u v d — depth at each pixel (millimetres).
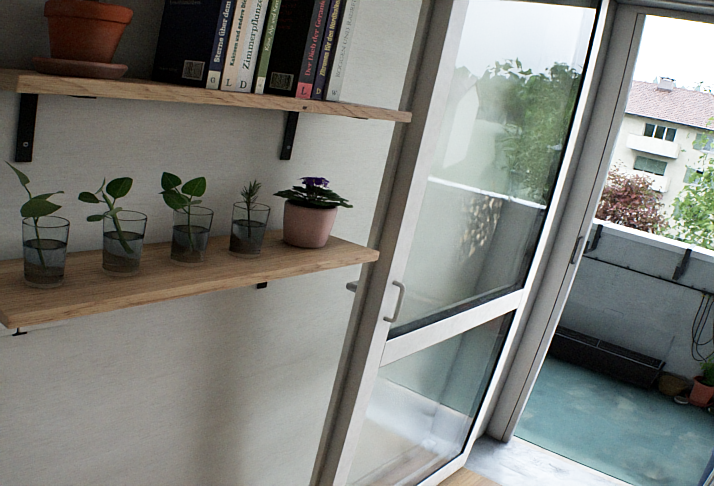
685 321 3247
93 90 649
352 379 1395
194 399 1260
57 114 823
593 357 3421
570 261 2229
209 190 1095
